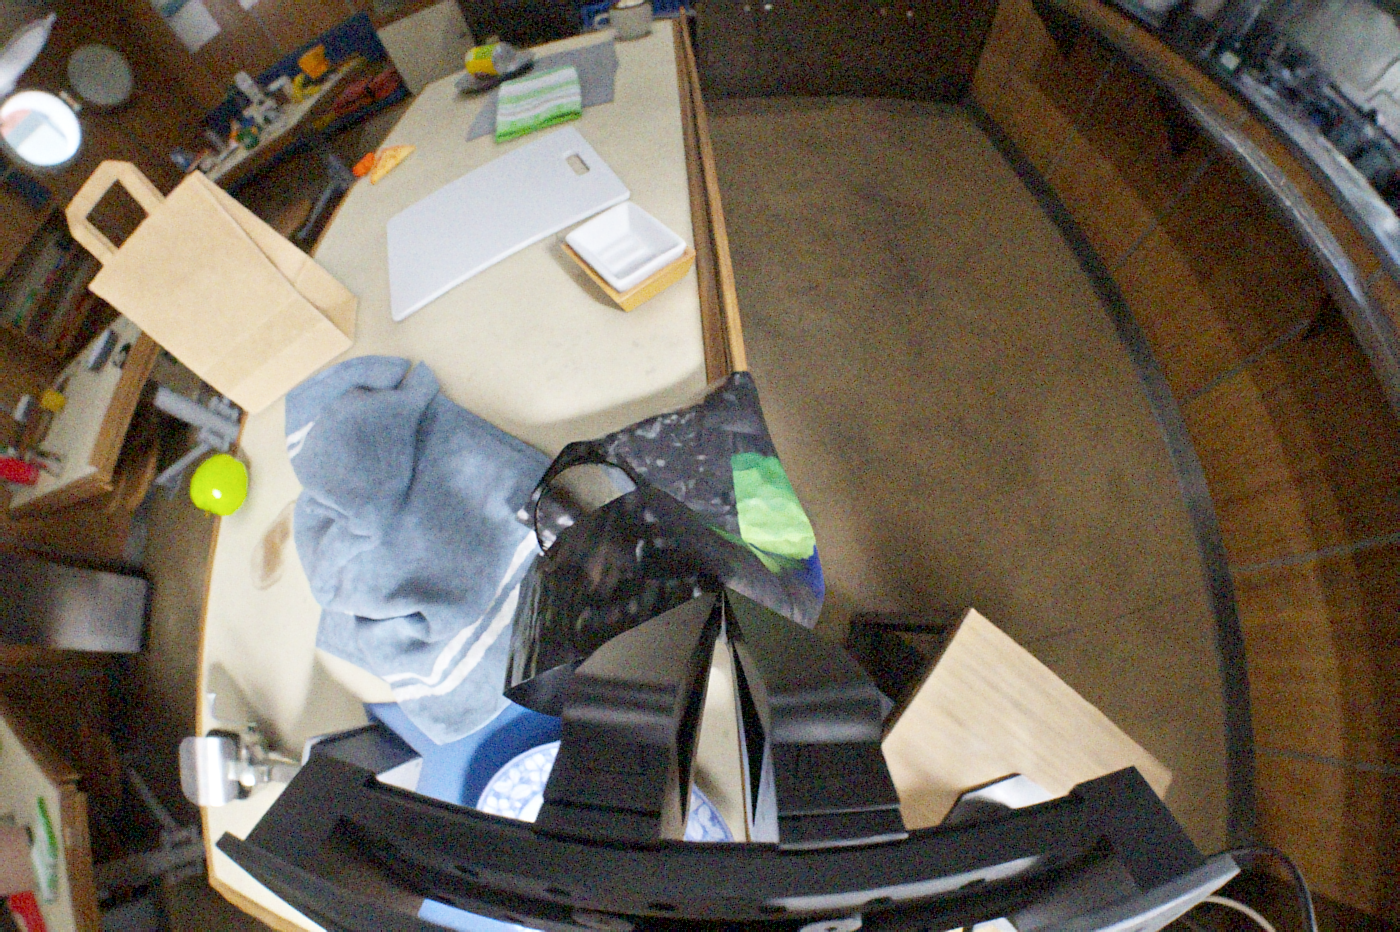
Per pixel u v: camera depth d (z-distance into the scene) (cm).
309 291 39.8
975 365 119.4
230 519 39.0
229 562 37.0
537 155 53.3
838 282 133.0
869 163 155.4
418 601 29.1
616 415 38.0
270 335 37.3
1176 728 76.6
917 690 44.0
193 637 110.2
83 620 79.1
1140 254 100.8
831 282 133.2
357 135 167.1
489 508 34.2
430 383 38.2
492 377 40.7
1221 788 66.0
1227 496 81.3
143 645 107.2
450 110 67.9
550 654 14.5
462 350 42.4
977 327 123.9
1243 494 75.5
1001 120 148.8
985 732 40.8
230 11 86.5
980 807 37.2
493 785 25.9
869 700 6.2
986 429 112.4
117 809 49.0
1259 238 56.4
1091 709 39.5
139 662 107.5
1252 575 71.6
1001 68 133.3
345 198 60.8
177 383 135.0
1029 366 118.0
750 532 29.5
